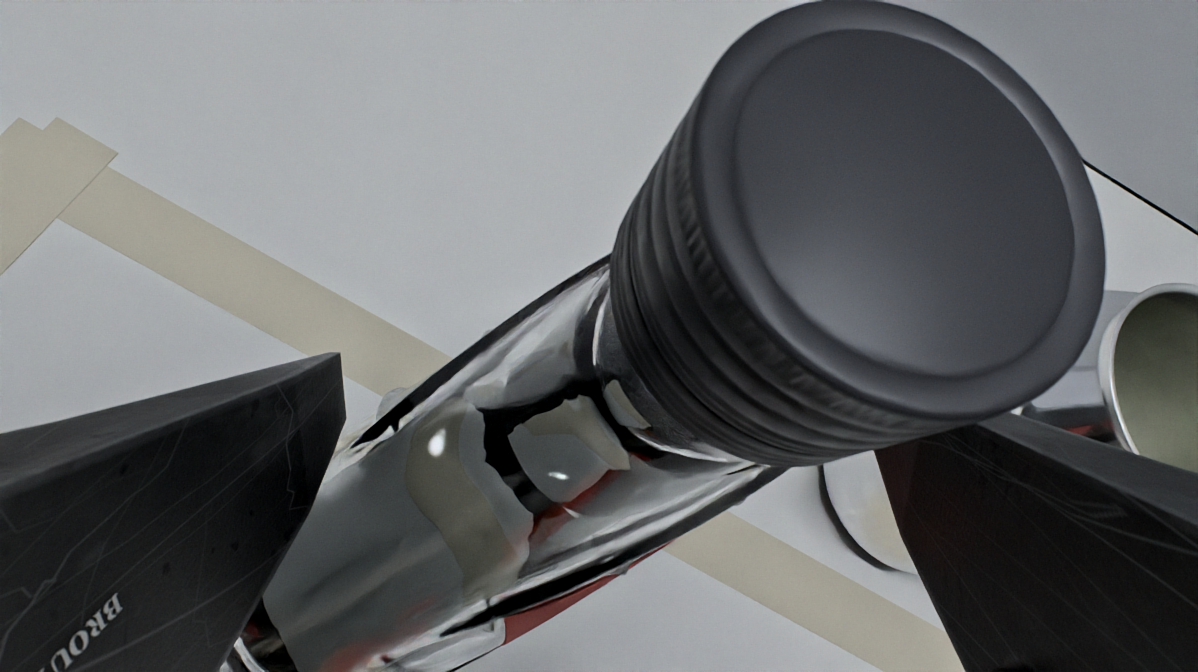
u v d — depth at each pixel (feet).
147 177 0.775
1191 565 0.178
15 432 0.214
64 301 0.722
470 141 0.875
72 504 0.195
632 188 0.907
